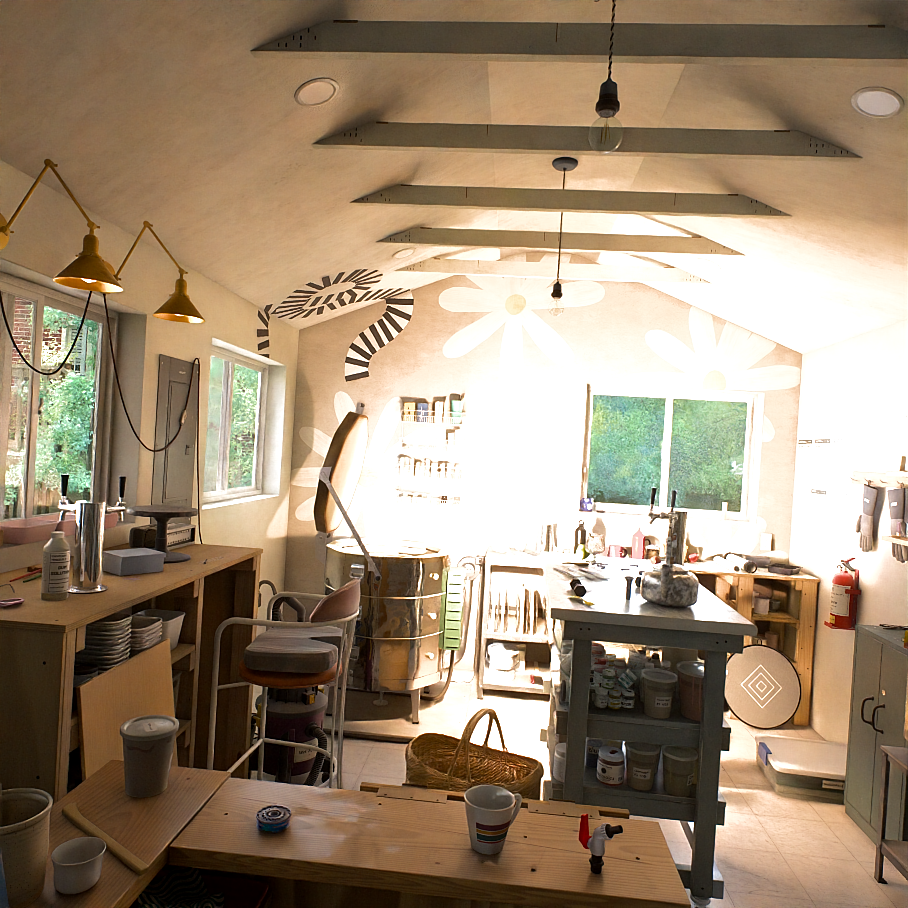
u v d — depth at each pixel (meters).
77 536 2.026
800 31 1.870
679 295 4.767
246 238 3.239
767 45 1.877
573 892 1.284
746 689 4.256
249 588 2.971
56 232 2.388
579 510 5.009
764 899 2.553
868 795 3.038
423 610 3.840
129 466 3.008
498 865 1.350
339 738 2.660
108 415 2.992
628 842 1.459
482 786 1.459
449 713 4.039
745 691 4.253
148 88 2.017
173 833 1.386
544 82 2.670
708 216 3.112
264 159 2.606
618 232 4.160
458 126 2.560
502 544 4.815
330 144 2.600
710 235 3.618
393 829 1.454
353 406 5.044
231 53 1.985
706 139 2.484
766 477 4.801
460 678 4.802
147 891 1.400
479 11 2.160
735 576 4.341
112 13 1.709
